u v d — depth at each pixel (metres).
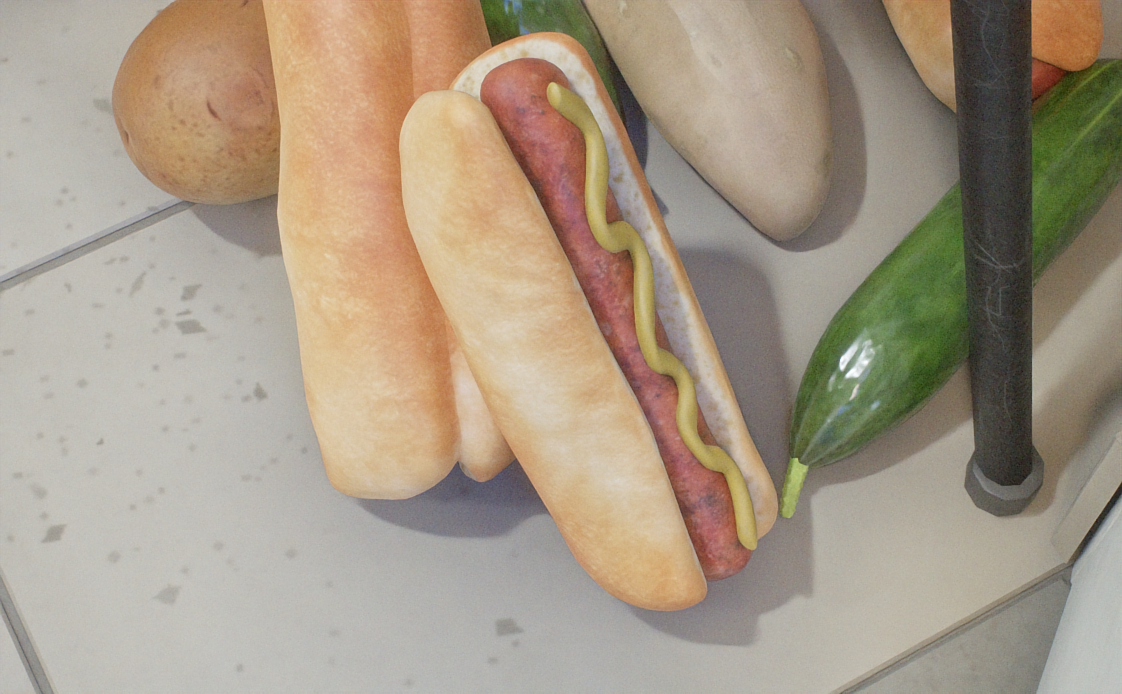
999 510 0.562
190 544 0.556
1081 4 0.584
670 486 0.509
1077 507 0.537
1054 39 0.584
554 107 0.483
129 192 0.605
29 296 0.588
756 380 0.583
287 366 0.581
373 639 0.545
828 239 0.605
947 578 0.558
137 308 0.588
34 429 0.570
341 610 0.549
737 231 0.605
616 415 0.500
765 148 0.578
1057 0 0.581
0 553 0.553
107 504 0.560
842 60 0.635
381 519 0.561
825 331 0.565
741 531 0.522
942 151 0.621
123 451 0.567
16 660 0.539
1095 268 0.604
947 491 0.570
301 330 0.525
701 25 0.579
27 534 0.555
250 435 0.571
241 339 0.584
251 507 0.561
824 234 0.606
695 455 0.514
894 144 0.621
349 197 0.511
